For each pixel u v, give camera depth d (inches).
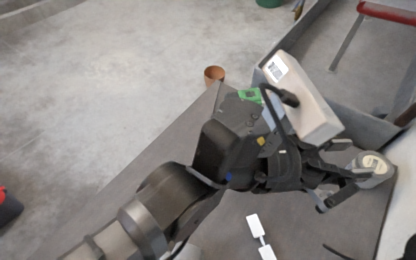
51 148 66.26
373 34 51.03
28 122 71.33
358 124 32.77
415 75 37.74
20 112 73.47
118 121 72.08
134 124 71.50
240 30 101.88
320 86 42.05
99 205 23.48
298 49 48.26
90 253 7.10
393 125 30.30
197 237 21.84
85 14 106.15
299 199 24.09
